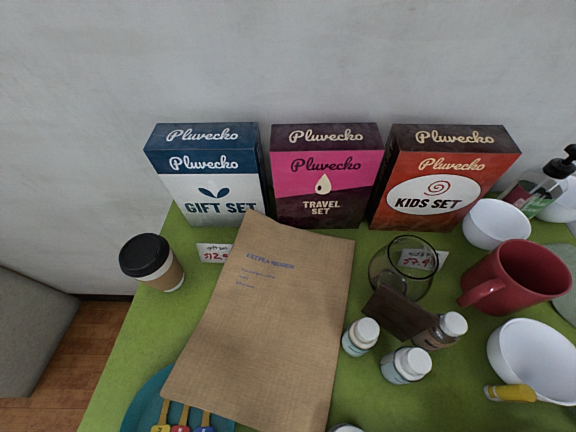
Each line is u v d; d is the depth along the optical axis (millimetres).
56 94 405
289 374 350
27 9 318
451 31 313
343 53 337
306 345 371
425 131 353
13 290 1027
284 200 418
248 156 351
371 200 471
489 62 339
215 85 380
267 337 378
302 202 422
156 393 342
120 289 1175
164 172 379
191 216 470
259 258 444
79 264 956
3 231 772
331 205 429
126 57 354
